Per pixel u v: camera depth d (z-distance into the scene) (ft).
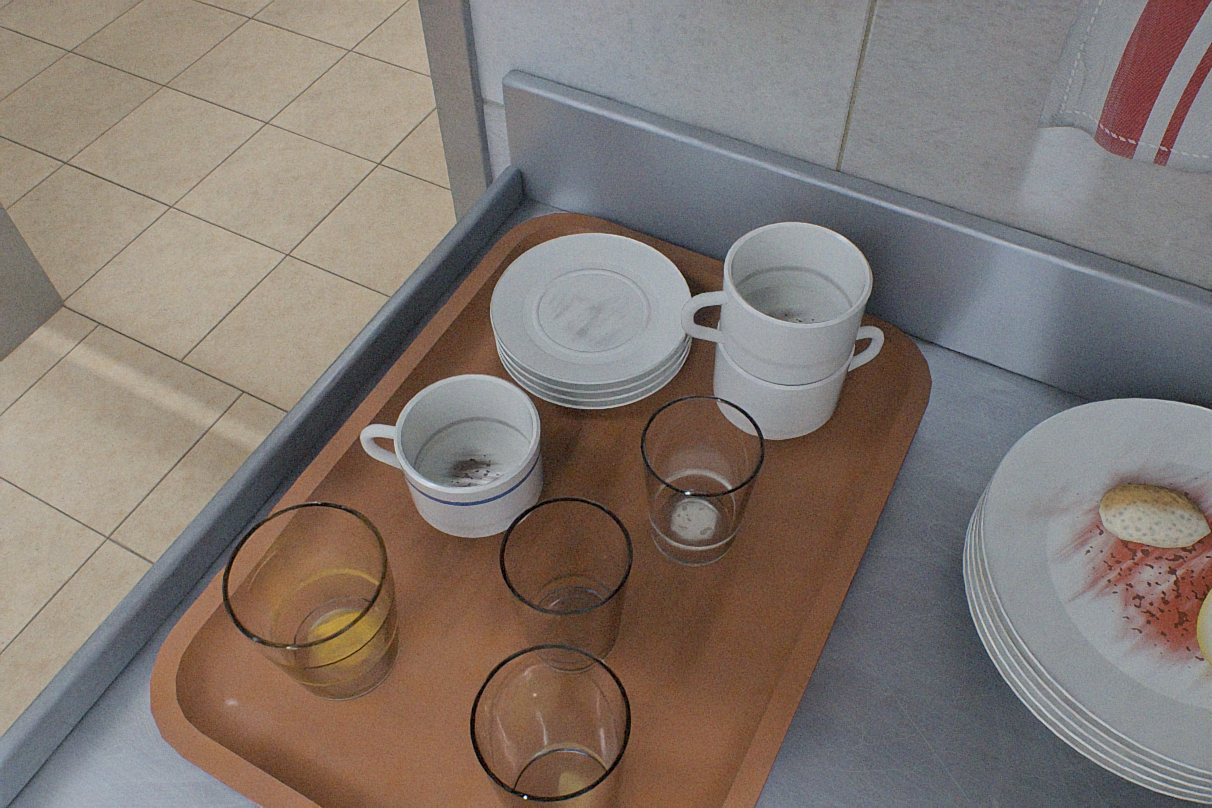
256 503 1.906
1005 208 1.890
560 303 2.084
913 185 1.953
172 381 5.794
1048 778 1.603
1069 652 1.570
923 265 2.002
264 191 6.766
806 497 1.915
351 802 1.578
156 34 7.910
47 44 7.860
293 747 1.645
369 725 1.666
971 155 1.844
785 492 1.923
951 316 2.063
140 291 6.229
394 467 1.973
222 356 5.900
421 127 7.146
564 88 2.171
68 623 4.894
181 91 7.467
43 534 5.197
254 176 6.860
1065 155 1.753
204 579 1.843
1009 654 1.608
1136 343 1.889
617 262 2.150
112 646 1.683
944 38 1.706
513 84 2.192
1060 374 2.033
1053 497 1.751
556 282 2.118
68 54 7.770
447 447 1.939
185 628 1.714
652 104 2.122
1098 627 1.608
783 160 2.017
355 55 7.686
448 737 1.651
